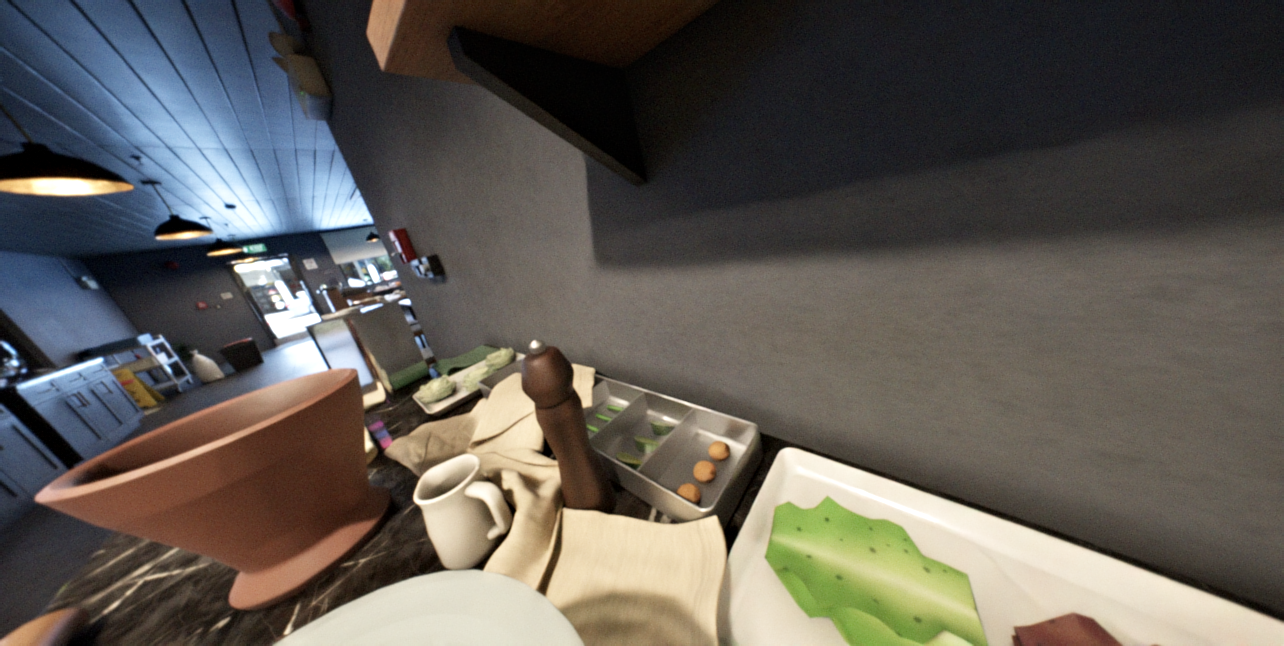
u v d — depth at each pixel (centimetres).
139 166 277.4
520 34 26.5
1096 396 22.1
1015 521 26.9
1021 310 22.9
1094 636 18.8
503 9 23.3
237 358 579.8
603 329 59.1
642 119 37.9
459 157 73.3
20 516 249.8
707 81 31.5
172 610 37.1
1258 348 18.0
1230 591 21.8
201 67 177.9
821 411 35.8
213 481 29.3
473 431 54.8
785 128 28.5
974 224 22.9
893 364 29.4
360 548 38.7
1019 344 23.6
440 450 51.8
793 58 26.4
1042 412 24.1
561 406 31.2
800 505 31.4
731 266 36.9
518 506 32.0
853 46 23.8
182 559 44.1
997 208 21.9
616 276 51.2
